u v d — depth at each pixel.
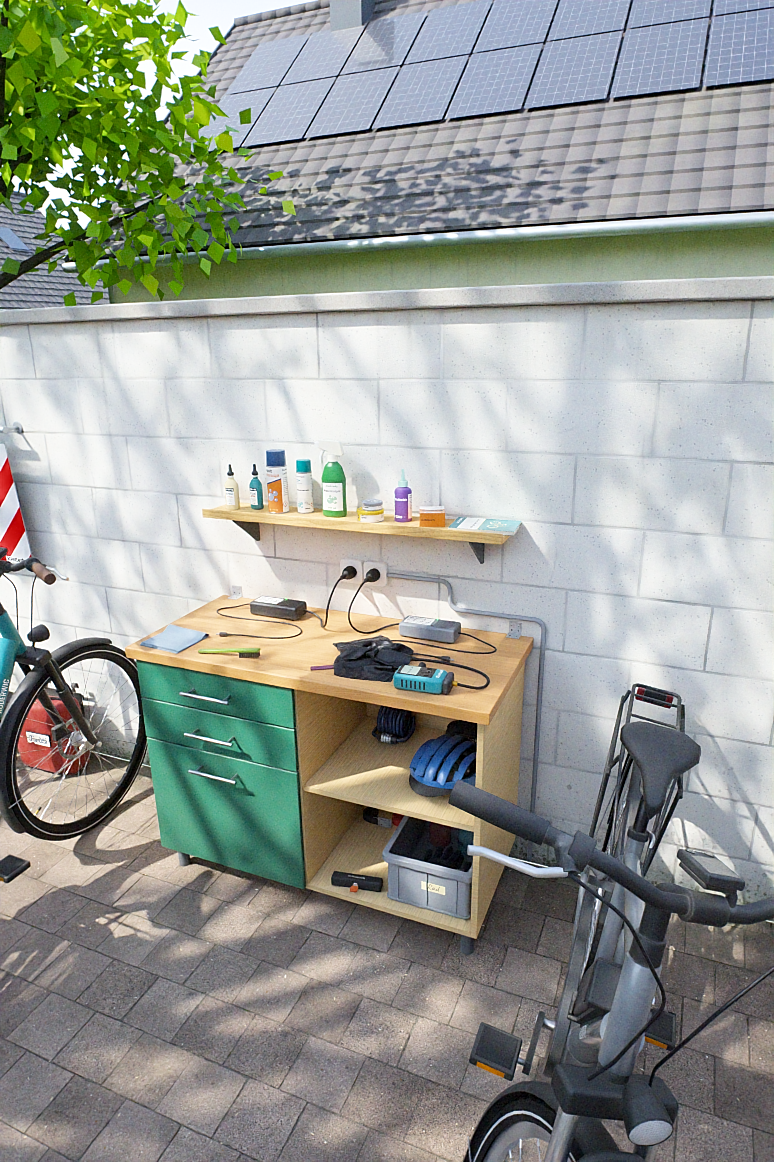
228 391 2.422
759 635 1.997
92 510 2.818
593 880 1.635
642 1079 0.988
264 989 2.034
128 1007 1.982
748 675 2.041
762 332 1.781
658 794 1.376
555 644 2.239
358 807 2.587
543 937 2.197
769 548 1.922
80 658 2.573
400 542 2.341
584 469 2.048
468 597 2.306
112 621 2.956
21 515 2.875
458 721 2.352
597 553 2.105
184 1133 1.656
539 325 1.980
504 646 2.188
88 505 2.818
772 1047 1.832
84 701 3.170
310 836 2.244
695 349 1.850
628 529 2.050
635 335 1.895
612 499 2.043
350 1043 1.872
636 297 1.836
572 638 2.212
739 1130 1.637
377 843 2.446
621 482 2.020
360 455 2.305
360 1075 1.787
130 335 2.508
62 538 2.926
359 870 2.322
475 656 2.123
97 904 2.355
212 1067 1.812
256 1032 1.905
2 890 2.418
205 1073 1.796
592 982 1.117
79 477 2.793
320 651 2.175
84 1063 1.824
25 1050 1.858
